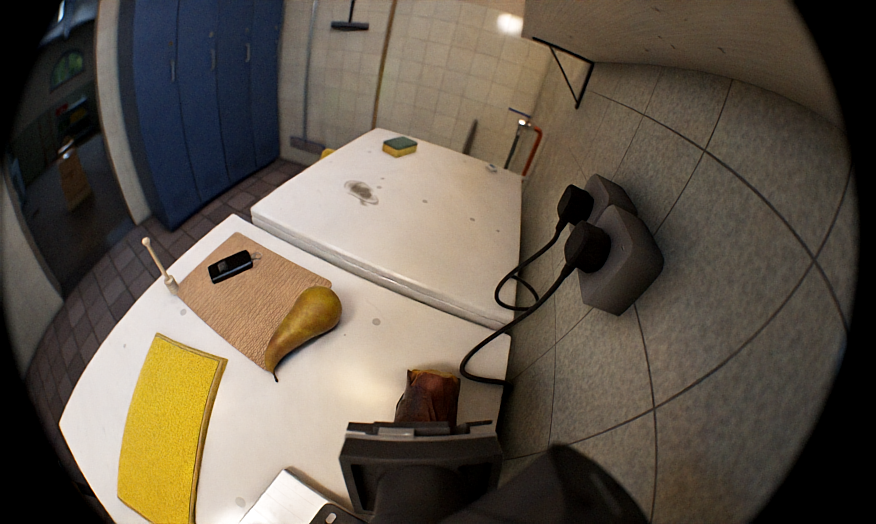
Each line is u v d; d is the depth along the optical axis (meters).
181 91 0.952
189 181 1.285
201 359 0.234
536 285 0.503
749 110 0.075
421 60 1.456
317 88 1.754
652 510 0.055
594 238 0.210
